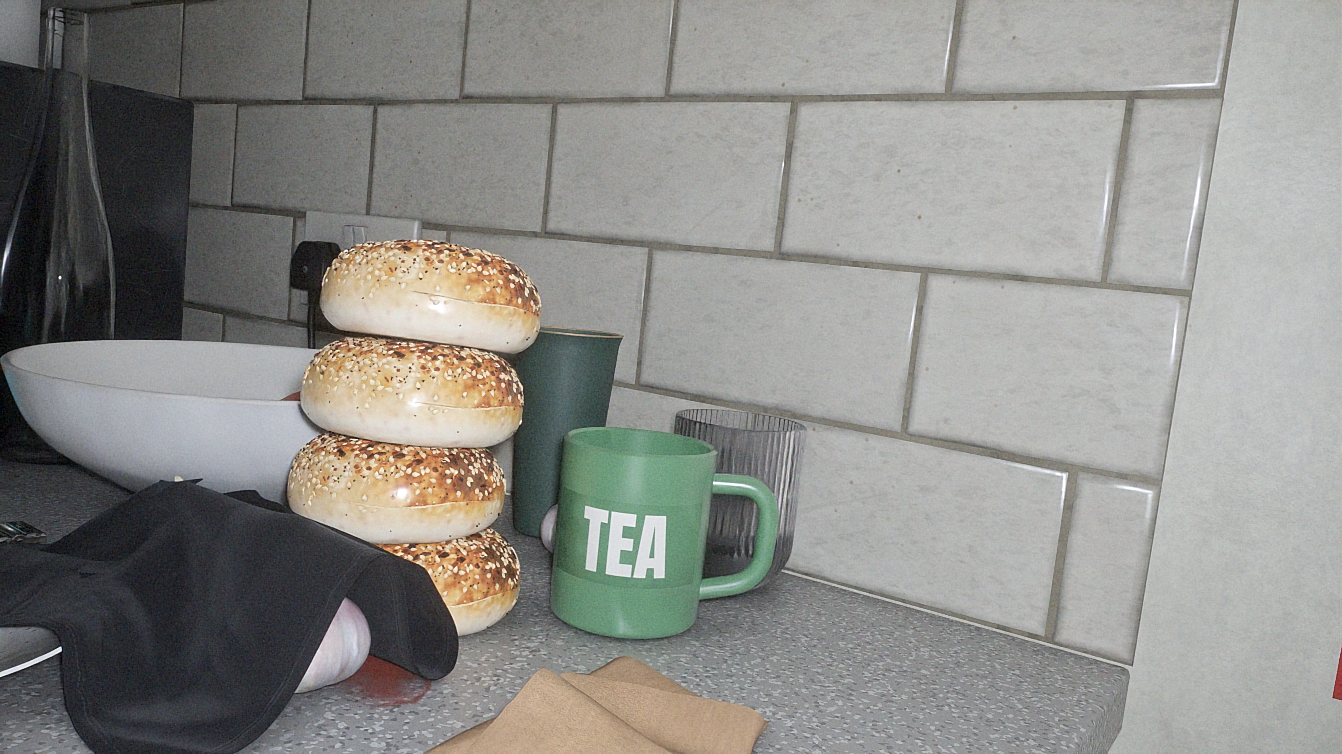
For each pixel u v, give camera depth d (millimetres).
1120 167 552
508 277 482
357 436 468
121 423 542
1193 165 531
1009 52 582
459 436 469
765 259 674
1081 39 560
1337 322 501
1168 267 539
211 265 1023
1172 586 546
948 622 600
